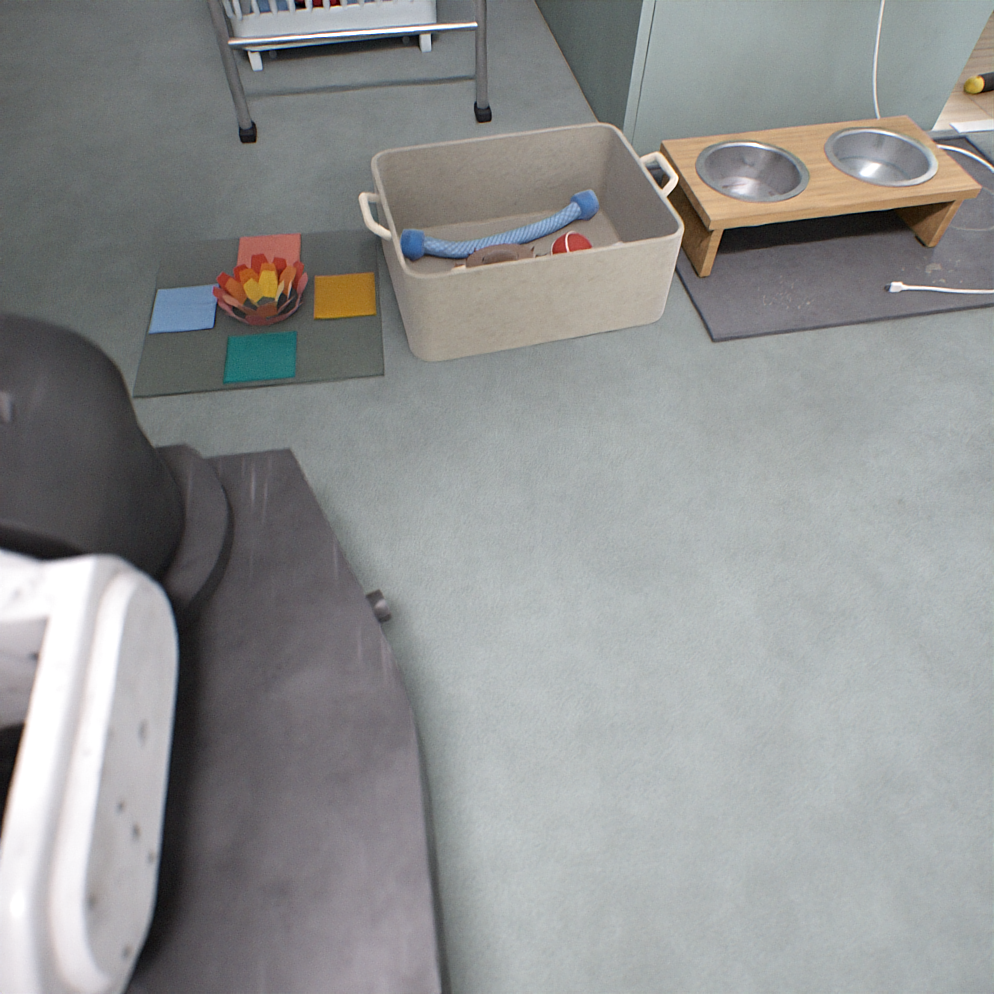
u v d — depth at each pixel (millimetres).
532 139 966
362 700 468
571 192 1047
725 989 518
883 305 951
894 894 554
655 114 1104
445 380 870
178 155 1156
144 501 449
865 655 668
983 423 836
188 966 383
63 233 1034
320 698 468
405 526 747
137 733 341
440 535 741
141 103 1252
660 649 670
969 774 607
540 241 1022
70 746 297
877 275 987
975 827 583
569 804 590
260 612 504
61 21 1440
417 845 418
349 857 414
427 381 868
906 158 1014
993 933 540
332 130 1205
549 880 558
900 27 1066
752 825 582
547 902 549
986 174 1136
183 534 517
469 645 671
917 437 823
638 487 779
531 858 567
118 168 1133
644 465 796
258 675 477
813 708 639
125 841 315
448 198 1004
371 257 998
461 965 525
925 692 648
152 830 344
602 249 813
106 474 407
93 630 329
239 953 386
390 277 982
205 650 487
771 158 995
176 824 423
